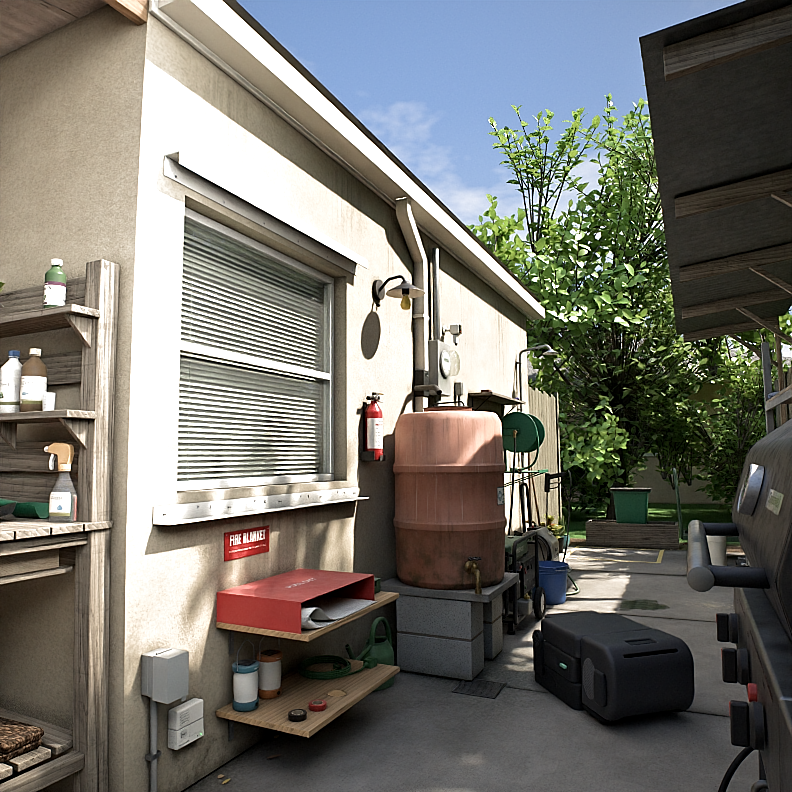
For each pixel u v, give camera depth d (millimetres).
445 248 4343
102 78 2033
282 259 2715
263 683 2212
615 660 2338
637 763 2091
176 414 2016
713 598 4480
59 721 1876
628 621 2780
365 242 3284
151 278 1945
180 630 1980
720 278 4325
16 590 2009
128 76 1977
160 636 1904
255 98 2471
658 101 2060
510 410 5464
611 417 8017
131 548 1824
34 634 1955
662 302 9561
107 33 2045
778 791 536
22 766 1607
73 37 2125
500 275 5140
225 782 1988
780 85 2032
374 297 3349
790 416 5555
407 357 3705
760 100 2120
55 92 2140
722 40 1699
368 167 3145
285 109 2600
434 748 2238
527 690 2791
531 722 2448
